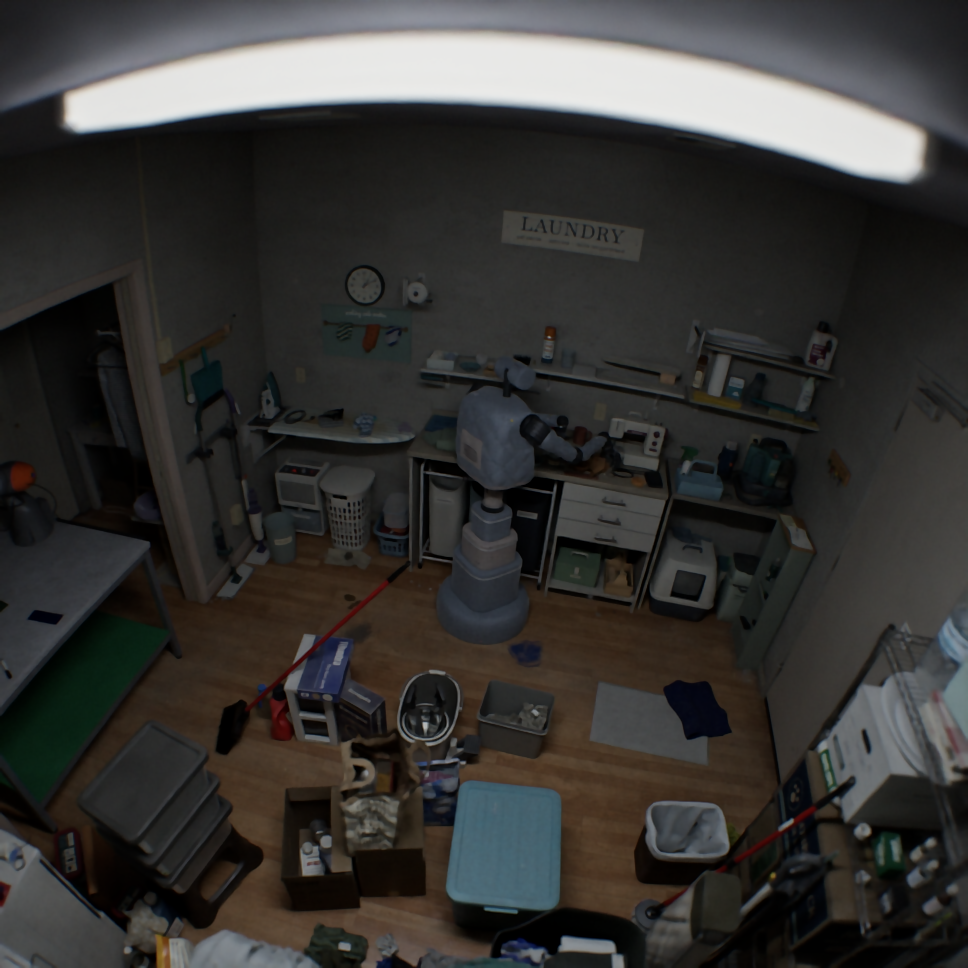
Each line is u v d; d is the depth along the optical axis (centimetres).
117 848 179.6
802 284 286.4
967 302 168.5
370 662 342.2
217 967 130.3
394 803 194.3
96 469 441.8
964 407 171.8
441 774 253.0
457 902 203.1
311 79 58.8
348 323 352.4
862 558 246.0
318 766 286.2
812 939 154.1
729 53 45.5
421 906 236.7
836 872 156.0
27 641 222.3
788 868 142.2
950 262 177.6
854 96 46.4
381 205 306.6
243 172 292.0
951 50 20.4
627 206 283.6
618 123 157.3
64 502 415.8
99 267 213.4
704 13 34.1
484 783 241.7
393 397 384.1
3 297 168.6
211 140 254.0
